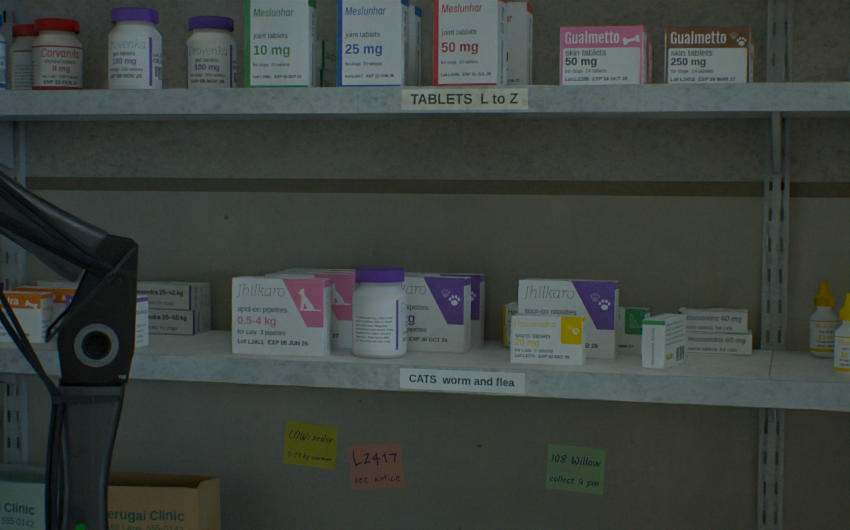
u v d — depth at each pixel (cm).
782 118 145.1
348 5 135.2
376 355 134.8
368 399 157.9
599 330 136.6
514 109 126.3
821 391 120.9
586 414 151.8
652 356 129.3
